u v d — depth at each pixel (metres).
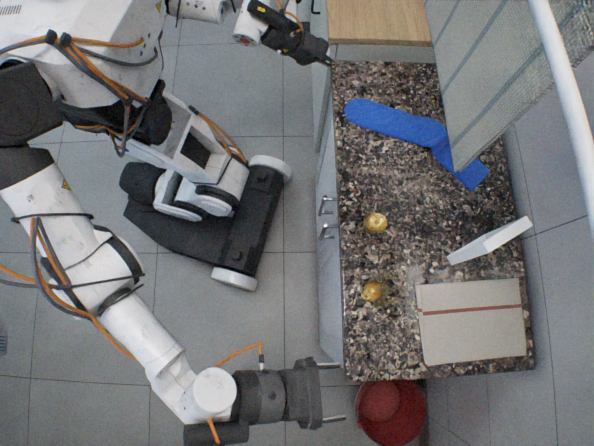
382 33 0.992
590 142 0.158
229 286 1.650
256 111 1.876
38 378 1.528
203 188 1.082
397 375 0.758
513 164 0.879
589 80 0.610
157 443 1.474
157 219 1.550
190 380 0.587
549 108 0.732
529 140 0.810
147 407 1.511
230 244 1.484
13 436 1.456
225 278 1.462
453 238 0.835
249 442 1.483
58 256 0.505
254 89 1.909
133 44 0.541
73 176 1.777
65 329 1.587
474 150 0.415
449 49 0.471
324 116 1.403
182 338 1.589
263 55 1.966
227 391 0.509
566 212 0.694
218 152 1.057
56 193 0.487
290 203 1.752
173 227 1.542
